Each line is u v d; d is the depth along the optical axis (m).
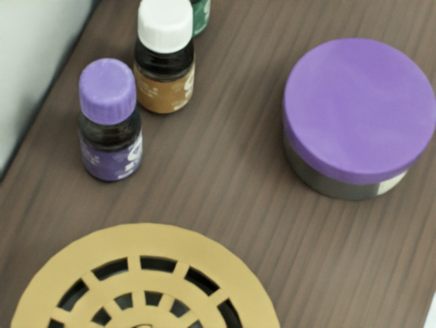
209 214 0.470
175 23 0.430
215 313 0.392
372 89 0.459
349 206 0.475
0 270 0.452
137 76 0.468
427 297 0.458
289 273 0.459
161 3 0.434
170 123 0.488
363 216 0.473
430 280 0.461
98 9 0.514
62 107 0.489
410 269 0.463
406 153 0.447
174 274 0.398
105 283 0.394
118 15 0.513
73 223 0.464
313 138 0.447
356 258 0.464
